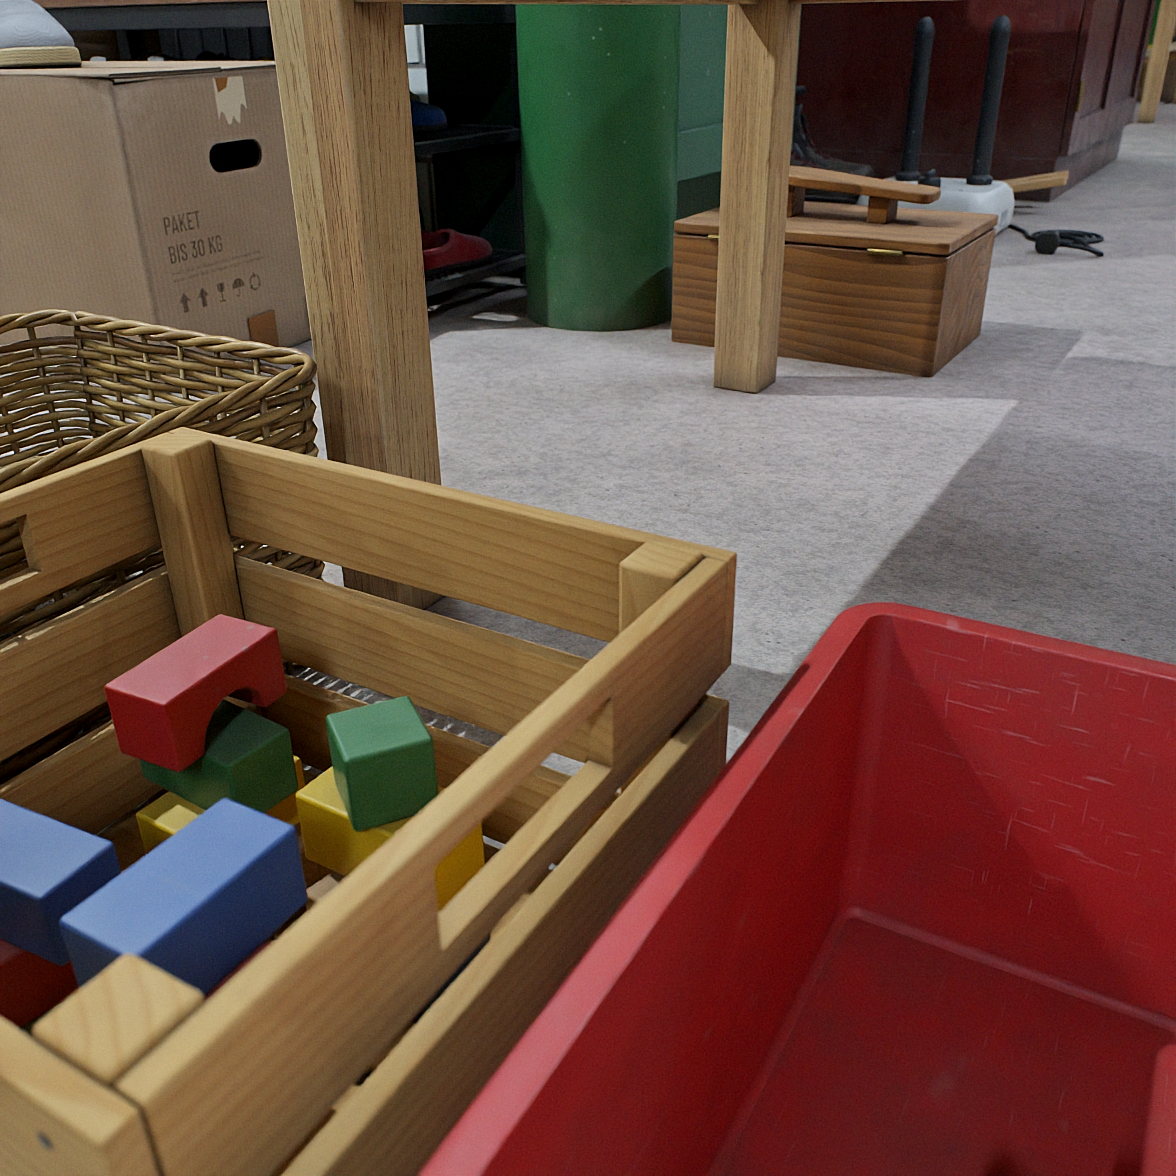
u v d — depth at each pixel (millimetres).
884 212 1309
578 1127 273
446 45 1694
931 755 457
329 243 663
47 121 1170
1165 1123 411
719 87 1733
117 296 1232
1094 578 814
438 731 535
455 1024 300
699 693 406
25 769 552
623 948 285
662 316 1512
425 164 1982
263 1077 231
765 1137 408
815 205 1452
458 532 465
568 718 317
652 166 1406
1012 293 1641
